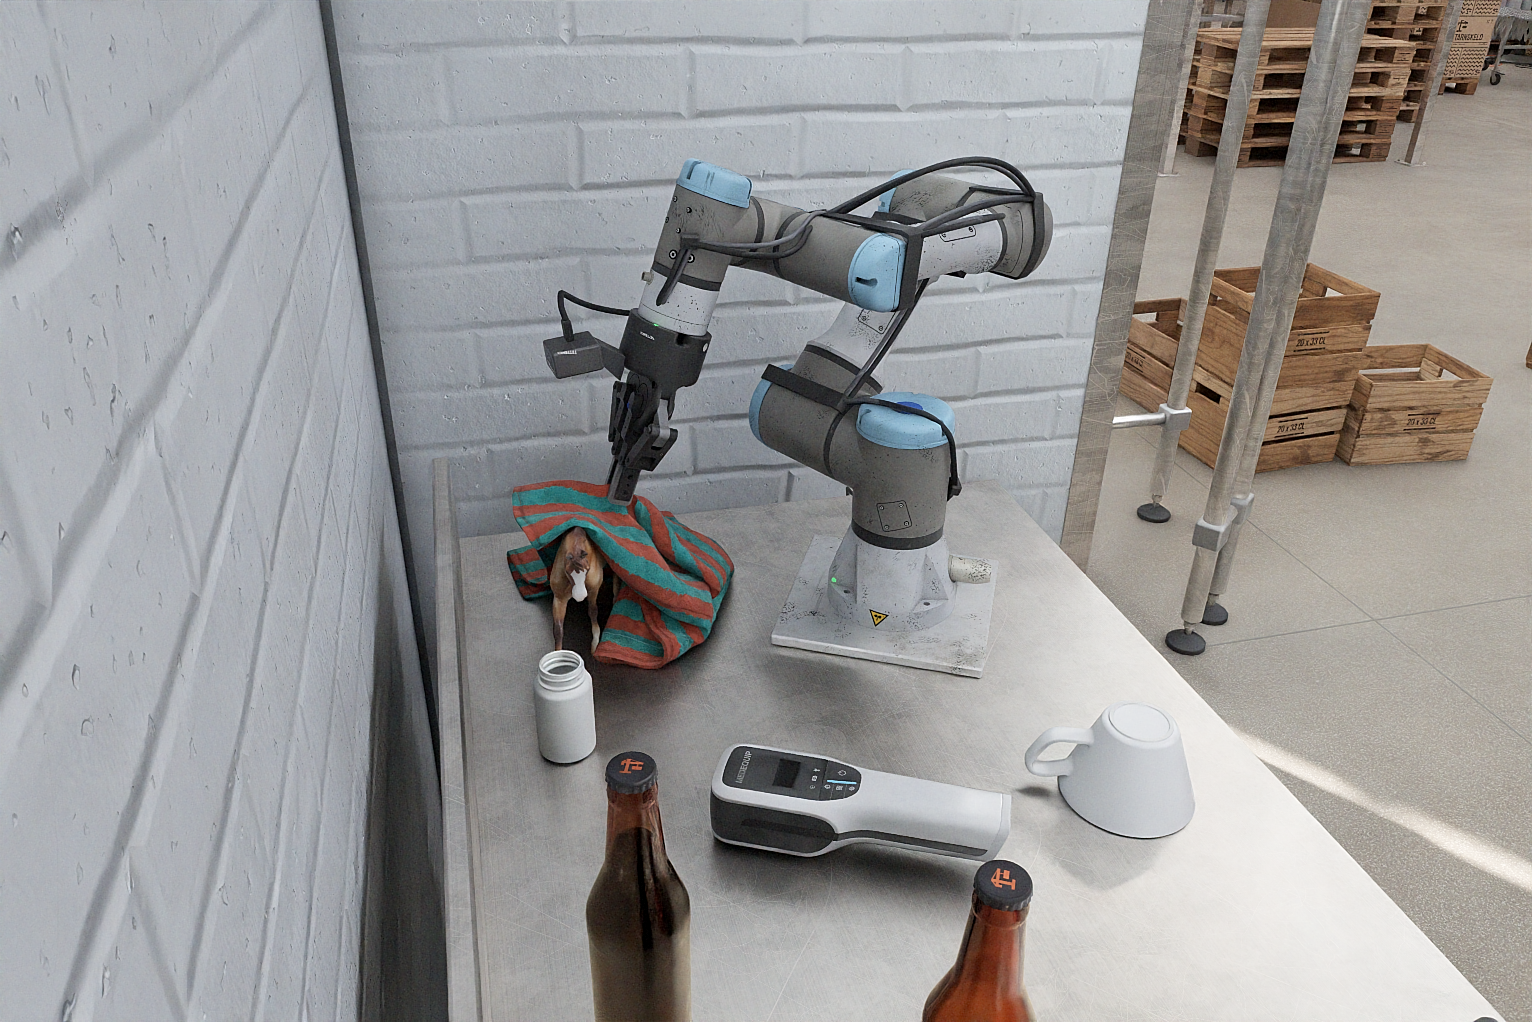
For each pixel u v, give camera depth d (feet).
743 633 3.666
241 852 1.512
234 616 1.626
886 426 3.383
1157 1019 2.446
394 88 4.008
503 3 3.970
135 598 1.187
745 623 3.715
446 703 2.816
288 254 2.530
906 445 3.380
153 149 1.459
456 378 4.559
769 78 4.320
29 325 0.979
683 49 4.193
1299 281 7.724
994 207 3.510
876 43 4.360
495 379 4.602
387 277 4.306
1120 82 4.684
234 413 1.778
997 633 3.692
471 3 3.944
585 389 4.720
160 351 1.389
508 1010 2.438
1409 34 27.238
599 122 4.238
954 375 5.139
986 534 4.247
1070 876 2.796
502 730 3.232
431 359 4.497
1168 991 2.509
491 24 3.991
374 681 3.283
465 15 3.957
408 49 3.961
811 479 5.204
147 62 1.475
